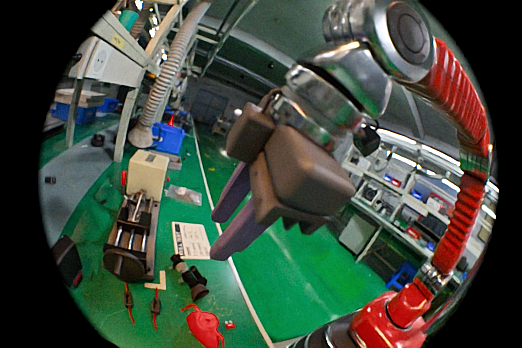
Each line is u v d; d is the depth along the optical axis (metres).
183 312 0.240
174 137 1.015
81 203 0.285
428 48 0.052
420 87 0.091
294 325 0.972
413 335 0.213
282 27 2.674
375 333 0.276
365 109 0.094
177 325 0.205
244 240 0.154
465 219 0.186
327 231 2.970
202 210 0.632
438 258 0.264
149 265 0.282
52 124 0.311
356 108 0.097
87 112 0.700
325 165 0.084
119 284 0.203
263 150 0.124
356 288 1.612
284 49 3.710
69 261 0.106
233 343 0.218
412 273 1.521
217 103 11.424
